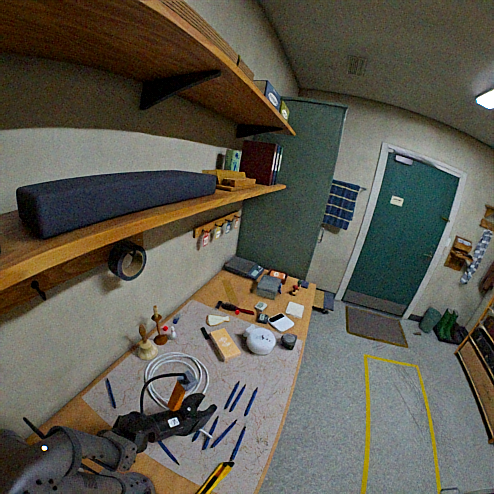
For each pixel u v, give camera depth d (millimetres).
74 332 425
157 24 174
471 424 750
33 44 112
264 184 996
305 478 721
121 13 129
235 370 680
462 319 1999
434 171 1729
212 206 470
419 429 913
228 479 317
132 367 592
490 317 1273
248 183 756
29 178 253
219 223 1119
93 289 480
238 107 663
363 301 2536
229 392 590
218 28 554
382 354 1764
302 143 1135
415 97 1288
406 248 2125
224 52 324
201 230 959
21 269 124
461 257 1715
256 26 765
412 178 1868
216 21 522
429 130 1598
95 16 117
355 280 2495
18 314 263
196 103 646
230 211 1249
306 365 1630
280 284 1162
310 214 1261
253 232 1443
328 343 1906
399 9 430
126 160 482
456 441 674
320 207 1224
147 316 743
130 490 174
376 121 1816
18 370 241
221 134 890
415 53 718
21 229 179
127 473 257
